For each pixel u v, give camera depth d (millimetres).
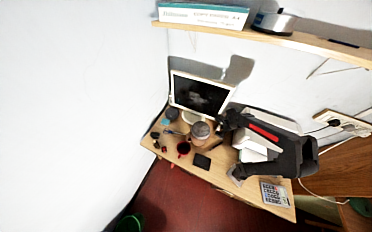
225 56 532
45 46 191
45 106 224
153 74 591
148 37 452
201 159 604
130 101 495
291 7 313
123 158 603
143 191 1061
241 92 643
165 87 797
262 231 857
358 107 403
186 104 707
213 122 796
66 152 300
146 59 493
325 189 530
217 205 993
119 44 342
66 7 196
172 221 913
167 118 805
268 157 473
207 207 983
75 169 344
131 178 795
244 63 515
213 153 642
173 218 927
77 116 299
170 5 299
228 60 540
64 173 312
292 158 240
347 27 277
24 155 211
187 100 670
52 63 211
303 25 329
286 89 509
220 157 626
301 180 686
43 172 256
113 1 274
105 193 548
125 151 598
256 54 463
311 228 844
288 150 249
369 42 271
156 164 1241
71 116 284
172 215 941
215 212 958
